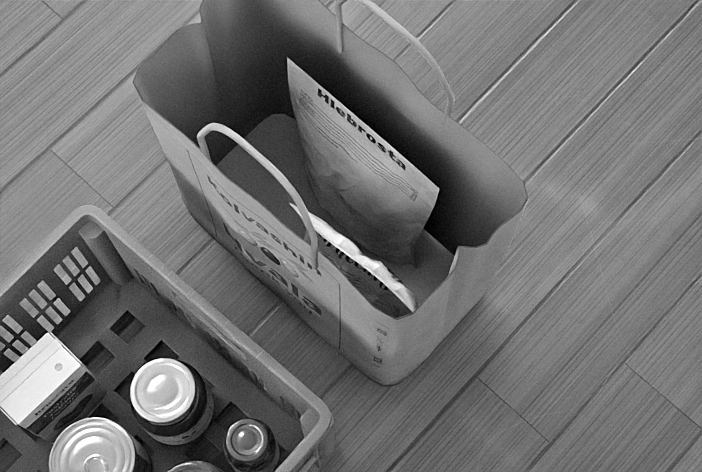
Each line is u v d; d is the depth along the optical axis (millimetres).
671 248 1261
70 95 1307
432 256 1255
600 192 1279
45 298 1124
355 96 1110
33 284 1080
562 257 1257
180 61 1044
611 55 1327
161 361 1099
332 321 1124
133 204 1270
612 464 1193
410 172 1036
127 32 1331
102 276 1204
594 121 1304
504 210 1043
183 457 1179
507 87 1315
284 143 1292
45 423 1108
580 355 1226
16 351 1155
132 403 1088
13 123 1297
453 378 1217
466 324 1234
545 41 1332
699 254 1259
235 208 1019
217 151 1267
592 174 1285
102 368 1217
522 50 1328
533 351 1226
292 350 1224
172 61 1031
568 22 1339
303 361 1221
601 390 1215
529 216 1270
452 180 1090
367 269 1018
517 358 1224
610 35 1335
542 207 1273
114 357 1221
